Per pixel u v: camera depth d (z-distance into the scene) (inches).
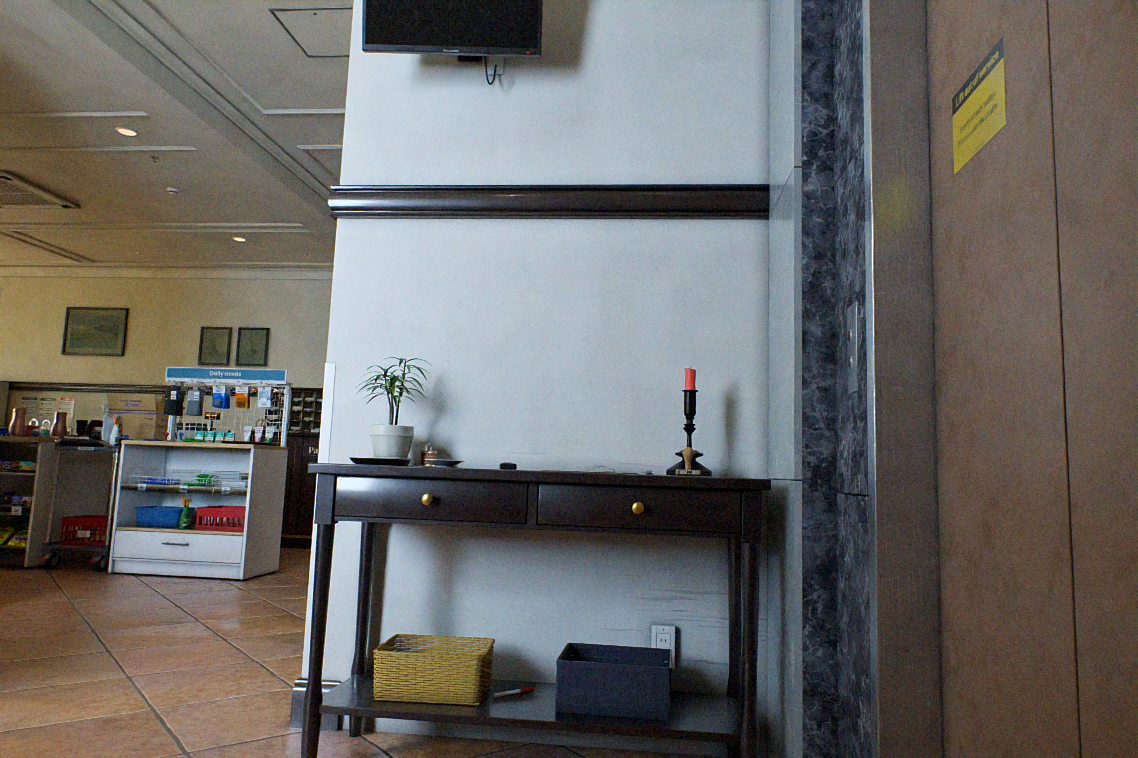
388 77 101.96
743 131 96.19
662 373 93.34
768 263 93.41
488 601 91.93
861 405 65.15
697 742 87.58
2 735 85.73
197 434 220.45
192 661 119.56
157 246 349.10
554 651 90.43
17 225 324.30
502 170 98.71
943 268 57.90
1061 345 41.05
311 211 265.52
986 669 49.05
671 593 89.95
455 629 91.90
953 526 54.88
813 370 74.96
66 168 257.11
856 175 68.49
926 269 60.38
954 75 56.61
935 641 56.86
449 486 78.89
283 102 204.03
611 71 98.95
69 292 393.84
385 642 84.34
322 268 377.56
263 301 382.65
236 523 215.67
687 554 90.34
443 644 88.06
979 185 51.80
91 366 387.40
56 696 100.10
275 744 85.97
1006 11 48.36
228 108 206.36
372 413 96.32
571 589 91.15
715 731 73.99
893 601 57.51
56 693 101.34
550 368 94.79
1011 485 46.24
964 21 54.99
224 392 219.17
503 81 100.26
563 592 91.20
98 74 174.84
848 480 68.83
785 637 76.35
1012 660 45.61
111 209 298.58
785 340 80.26
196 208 293.70
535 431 93.98
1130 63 35.53
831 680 71.20
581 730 74.90
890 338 59.98
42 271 395.68
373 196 99.00
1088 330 38.45
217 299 385.23
